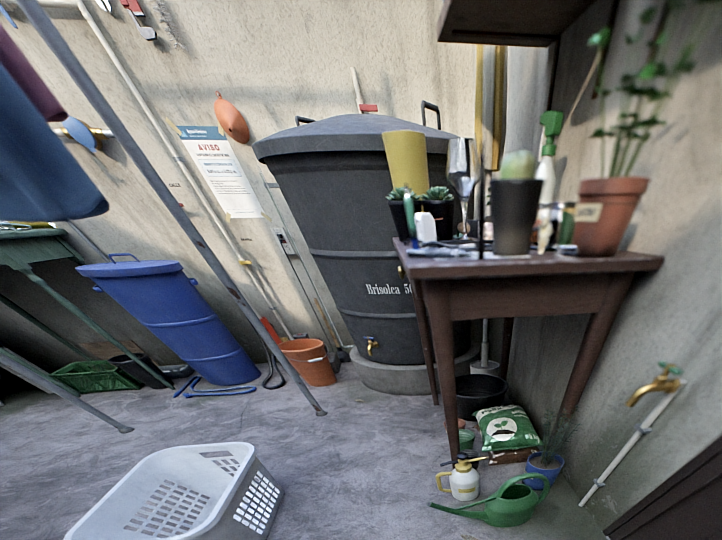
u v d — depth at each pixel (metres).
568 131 0.697
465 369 1.684
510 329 1.274
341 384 1.832
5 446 1.374
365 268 1.143
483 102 0.800
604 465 0.875
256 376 1.892
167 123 1.144
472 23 0.603
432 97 1.187
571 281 0.558
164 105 1.108
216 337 1.603
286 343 1.663
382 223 1.012
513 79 0.877
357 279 1.189
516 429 1.136
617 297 0.597
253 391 1.772
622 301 0.607
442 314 0.572
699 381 0.517
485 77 0.764
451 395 0.768
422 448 1.332
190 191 1.312
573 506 1.065
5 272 1.457
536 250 0.616
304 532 0.989
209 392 1.768
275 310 1.787
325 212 1.001
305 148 0.846
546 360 1.095
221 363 1.698
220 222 1.417
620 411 0.746
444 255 0.514
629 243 0.597
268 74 1.084
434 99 1.192
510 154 0.429
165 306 1.390
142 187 1.280
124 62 1.020
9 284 1.500
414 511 1.054
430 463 1.253
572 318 0.862
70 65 0.596
